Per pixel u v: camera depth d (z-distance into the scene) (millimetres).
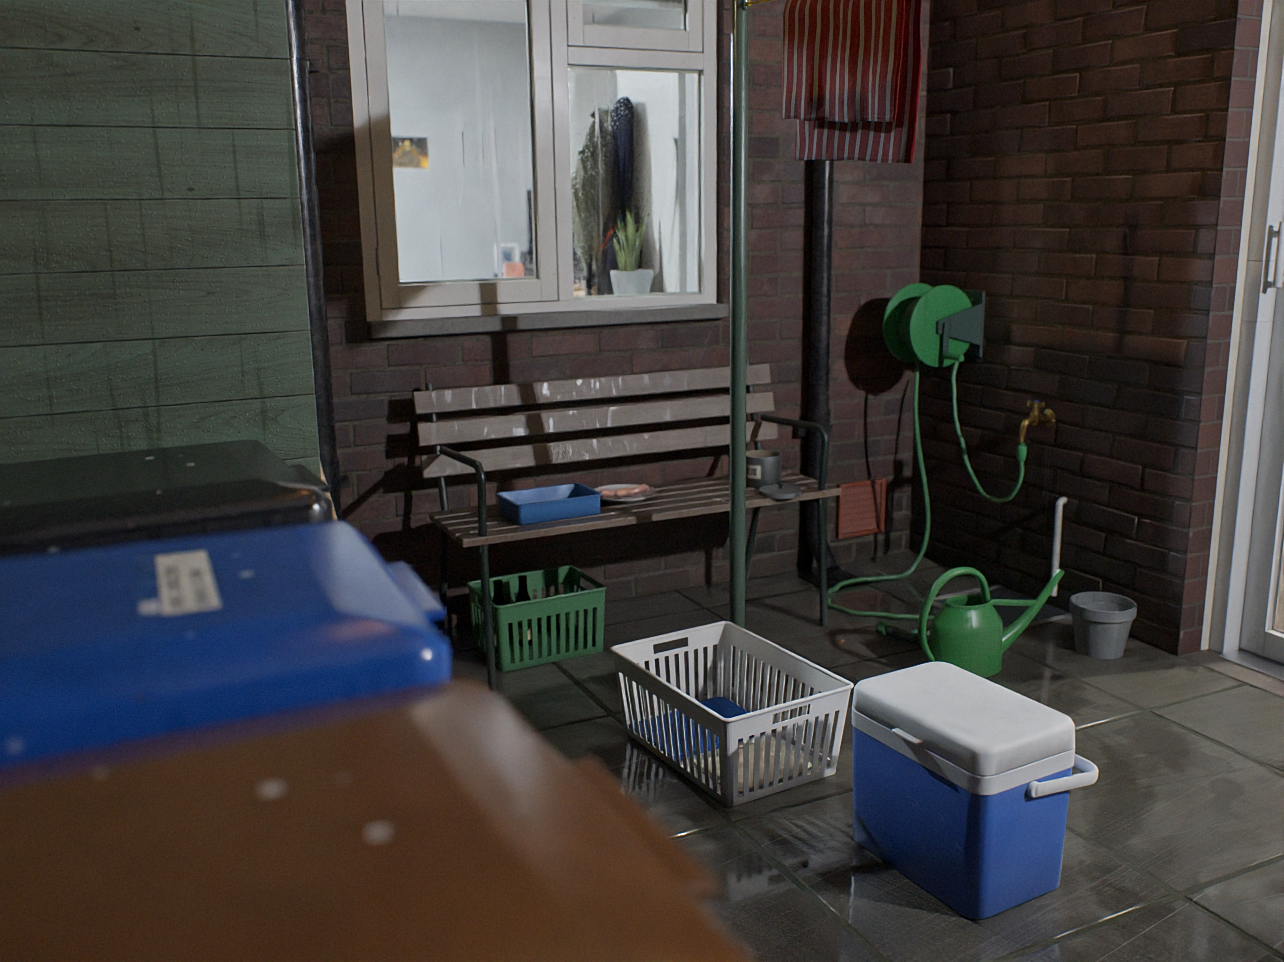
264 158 1992
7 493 1512
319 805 698
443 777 730
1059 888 2206
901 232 4099
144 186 1920
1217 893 2182
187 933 575
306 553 1223
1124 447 3422
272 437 2088
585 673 3271
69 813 693
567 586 3602
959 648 3161
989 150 3786
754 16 3694
